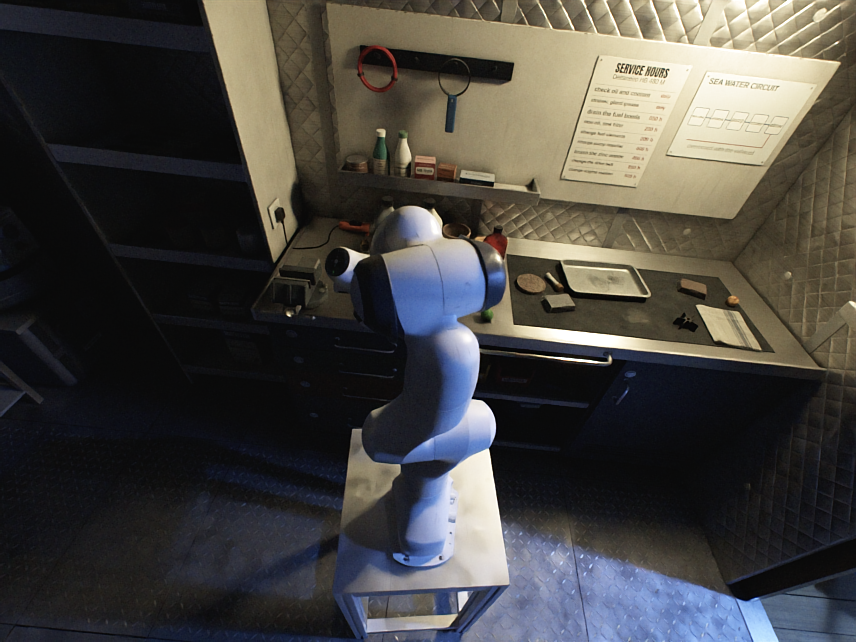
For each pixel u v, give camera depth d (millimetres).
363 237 1580
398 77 1270
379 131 1330
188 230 1459
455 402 532
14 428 1765
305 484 1695
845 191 1244
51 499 1566
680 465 1767
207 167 1174
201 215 1549
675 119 1302
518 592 1473
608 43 1170
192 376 1994
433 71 1242
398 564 850
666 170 1421
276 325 1286
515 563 1543
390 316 474
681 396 1407
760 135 1316
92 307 1946
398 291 468
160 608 1348
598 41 1168
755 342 1301
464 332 507
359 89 1303
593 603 1468
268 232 1344
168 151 1240
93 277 1971
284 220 1465
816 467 1242
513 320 1289
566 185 1486
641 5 1115
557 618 1425
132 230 1512
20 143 1533
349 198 1603
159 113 1416
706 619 1462
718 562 1595
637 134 1340
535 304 1359
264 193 1284
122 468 1679
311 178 1553
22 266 1652
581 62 1208
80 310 1907
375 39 1202
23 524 1495
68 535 1481
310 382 1503
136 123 1426
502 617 1413
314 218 1654
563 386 1615
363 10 1154
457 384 501
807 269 1344
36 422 1794
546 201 1554
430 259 484
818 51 1162
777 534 1350
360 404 1589
